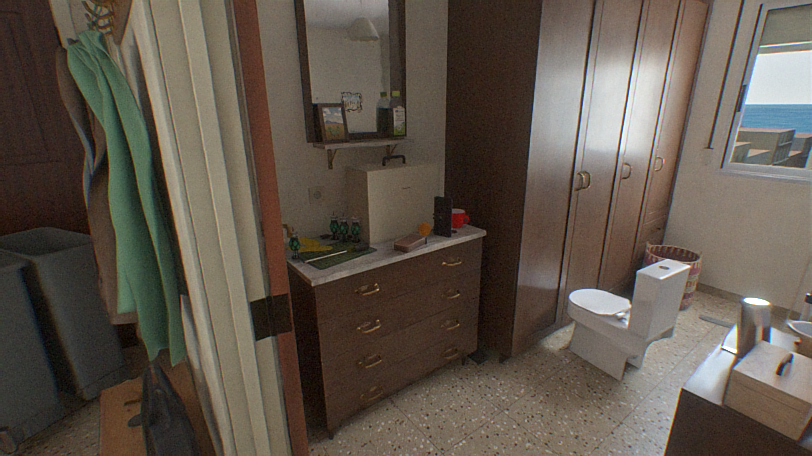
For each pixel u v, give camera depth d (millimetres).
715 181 2914
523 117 1810
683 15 2466
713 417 1381
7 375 1530
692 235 3104
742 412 1321
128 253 943
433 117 2175
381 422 1847
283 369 831
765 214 2721
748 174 2753
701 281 3116
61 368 1813
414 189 1857
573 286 2464
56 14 1865
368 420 1859
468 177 2174
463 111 2107
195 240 671
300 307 1619
